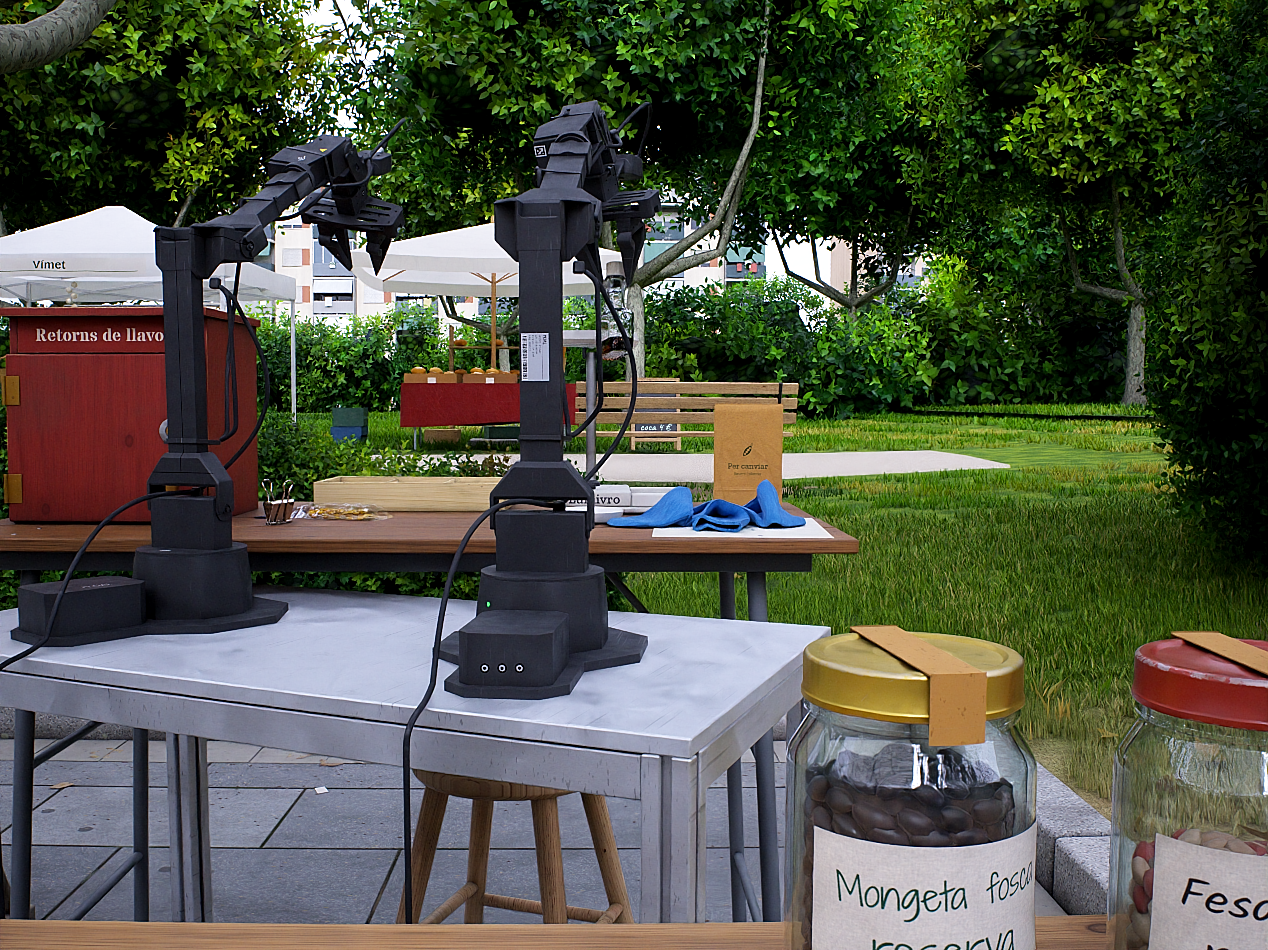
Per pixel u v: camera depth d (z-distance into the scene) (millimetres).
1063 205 24404
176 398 1336
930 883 328
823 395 27536
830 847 340
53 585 1244
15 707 1150
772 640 1251
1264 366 4180
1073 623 4142
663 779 901
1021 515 7063
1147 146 22026
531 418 1168
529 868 2416
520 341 1161
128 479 1625
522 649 1003
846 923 337
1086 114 22556
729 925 454
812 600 4907
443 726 963
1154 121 21380
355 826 2647
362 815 2720
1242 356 4247
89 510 1626
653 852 900
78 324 1627
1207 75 21054
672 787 891
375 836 2587
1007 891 335
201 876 1671
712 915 2193
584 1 18165
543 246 1149
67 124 19416
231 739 1049
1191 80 21015
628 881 2353
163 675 1074
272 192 1482
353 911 2199
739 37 18186
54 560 1517
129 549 1469
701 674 1093
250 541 1472
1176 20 21225
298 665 1120
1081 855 2168
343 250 1764
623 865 2435
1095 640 3826
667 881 904
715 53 18359
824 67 20084
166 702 1075
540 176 1289
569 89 18324
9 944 427
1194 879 327
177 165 20464
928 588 5024
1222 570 4811
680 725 920
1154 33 21515
